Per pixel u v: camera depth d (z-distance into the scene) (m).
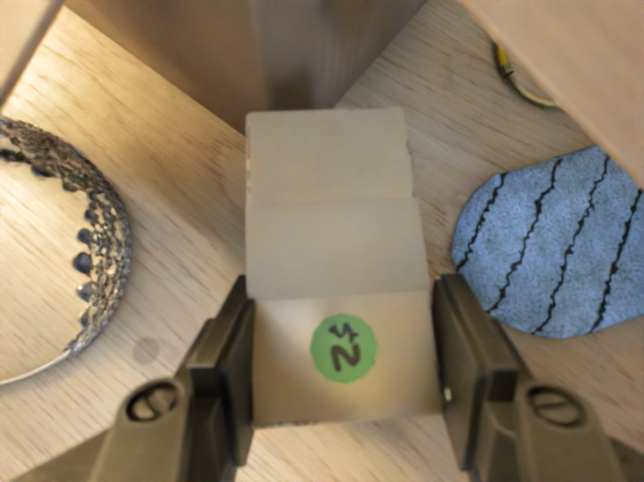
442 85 0.218
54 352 0.170
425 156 0.205
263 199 0.104
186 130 0.203
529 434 0.059
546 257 0.184
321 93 0.183
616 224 0.190
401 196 0.106
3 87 0.068
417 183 0.200
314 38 0.144
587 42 0.079
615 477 0.053
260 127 0.110
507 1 0.075
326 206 0.104
